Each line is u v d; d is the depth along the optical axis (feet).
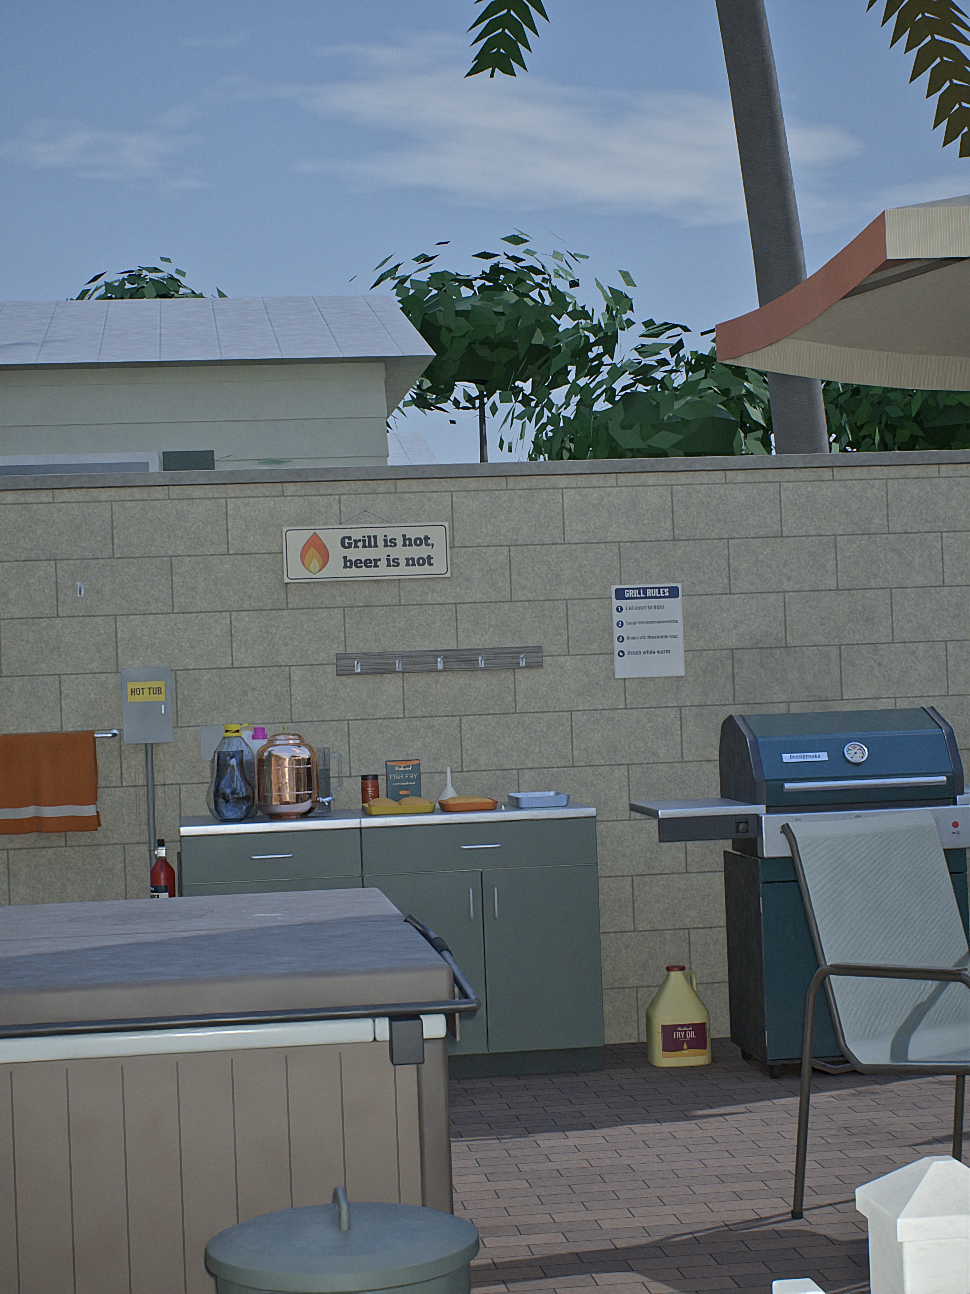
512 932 25.393
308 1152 13.947
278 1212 11.936
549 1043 25.426
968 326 18.626
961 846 24.657
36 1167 13.745
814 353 18.339
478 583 27.325
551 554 27.438
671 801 25.807
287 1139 13.932
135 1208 13.814
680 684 27.611
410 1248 11.129
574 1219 18.807
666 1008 25.761
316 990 13.868
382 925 16.276
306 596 27.070
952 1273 5.372
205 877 24.985
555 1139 22.032
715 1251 17.611
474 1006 13.864
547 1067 25.645
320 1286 10.896
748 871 25.072
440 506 27.281
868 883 19.026
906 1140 21.372
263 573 27.011
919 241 13.307
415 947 14.891
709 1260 17.353
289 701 27.028
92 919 17.478
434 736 27.235
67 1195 13.766
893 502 27.969
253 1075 13.912
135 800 26.791
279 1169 13.924
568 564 27.462
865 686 27.893
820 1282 16.622
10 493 26.662
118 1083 13.812
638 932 27.506
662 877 27.551
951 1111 22.644
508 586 27.369
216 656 26.930
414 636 27.222
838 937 18.597
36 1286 13.736
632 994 27.486
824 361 18.405
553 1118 23.064
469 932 25.333
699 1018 25.744
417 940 15.278
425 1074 14.009
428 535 27.203
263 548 27.015
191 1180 13.858
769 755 24.802
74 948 15.584
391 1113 14.012
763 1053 24.706
